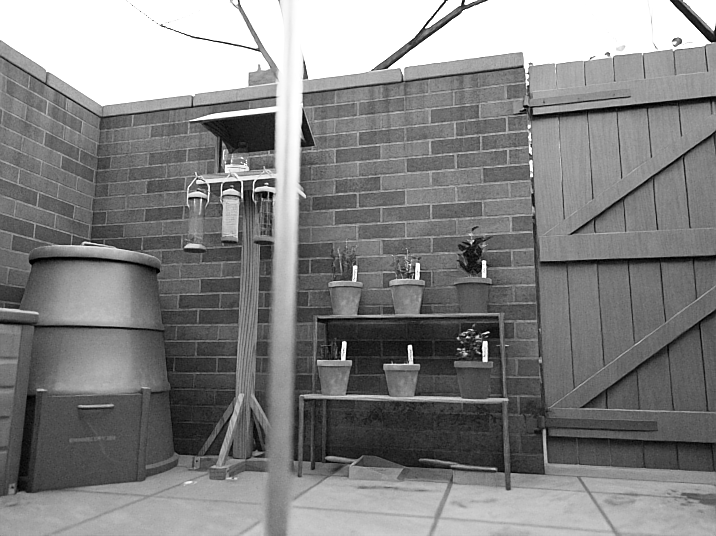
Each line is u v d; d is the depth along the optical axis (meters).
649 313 2.163
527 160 2.355
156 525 1.451
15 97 2.443
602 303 2.212
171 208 2.764
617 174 2.278
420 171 2.467
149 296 2.279
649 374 2.129
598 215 2.271
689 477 2.109
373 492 1.823
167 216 2.762
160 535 1.369
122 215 2.830
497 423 2.213
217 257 2.653
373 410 2.345
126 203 2.836
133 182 2.847
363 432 2.341
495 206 2.357
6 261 2.367
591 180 2.311
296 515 1.550
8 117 2.404
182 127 2.826
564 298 2.251
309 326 2.479
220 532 1.394
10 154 2.407
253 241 2.113
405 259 2.305
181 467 2.227
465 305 2.181
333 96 2.638
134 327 2.154
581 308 2.229
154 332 2.265
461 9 4.697
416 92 2.534
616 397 2.144
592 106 2.328
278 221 0.980
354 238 2.494
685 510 1.640
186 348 2.616
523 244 2.302
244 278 2.307
